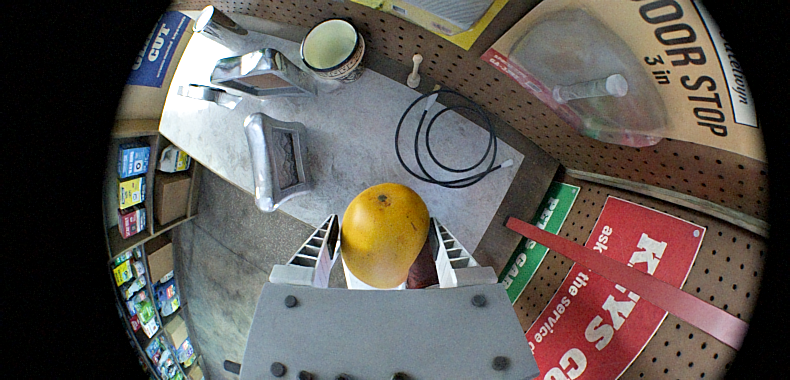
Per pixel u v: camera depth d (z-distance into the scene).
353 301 0.090
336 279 1.352
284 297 0.082
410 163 0.378
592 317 0.262
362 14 0.188
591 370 0.212
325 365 0.064
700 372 0.067
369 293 0.096
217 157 0.301
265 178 0.212
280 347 0.063
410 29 0.196
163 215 0.667
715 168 0.083
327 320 0.080
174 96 0.226
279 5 0.182
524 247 0.498
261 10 0.197
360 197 0.154
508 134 0.394
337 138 0.346
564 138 0.279
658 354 0.137
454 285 0.119
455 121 0.372
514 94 0.244
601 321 0.243
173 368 0.690
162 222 0.666
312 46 0.222
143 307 0.494
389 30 0.212
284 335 0.068
